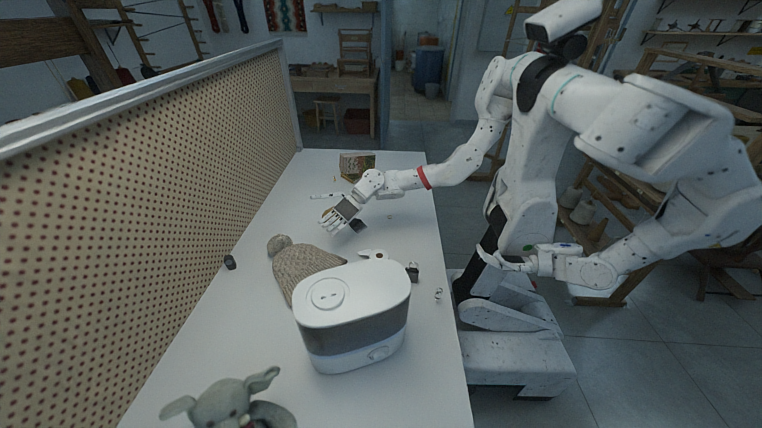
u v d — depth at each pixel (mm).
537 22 555
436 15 6875
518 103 691
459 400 656
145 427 609
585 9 508
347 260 975
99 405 572
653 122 431
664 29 3301
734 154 445
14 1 1815
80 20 1263
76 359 526
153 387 672
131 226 629
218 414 479
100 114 526
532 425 1226
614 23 1781
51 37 1211
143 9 2724
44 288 473
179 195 769
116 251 596
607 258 676
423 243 1075
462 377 696
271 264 984
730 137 450
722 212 494
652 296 1767
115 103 561
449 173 920
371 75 3373
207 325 799
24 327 449
